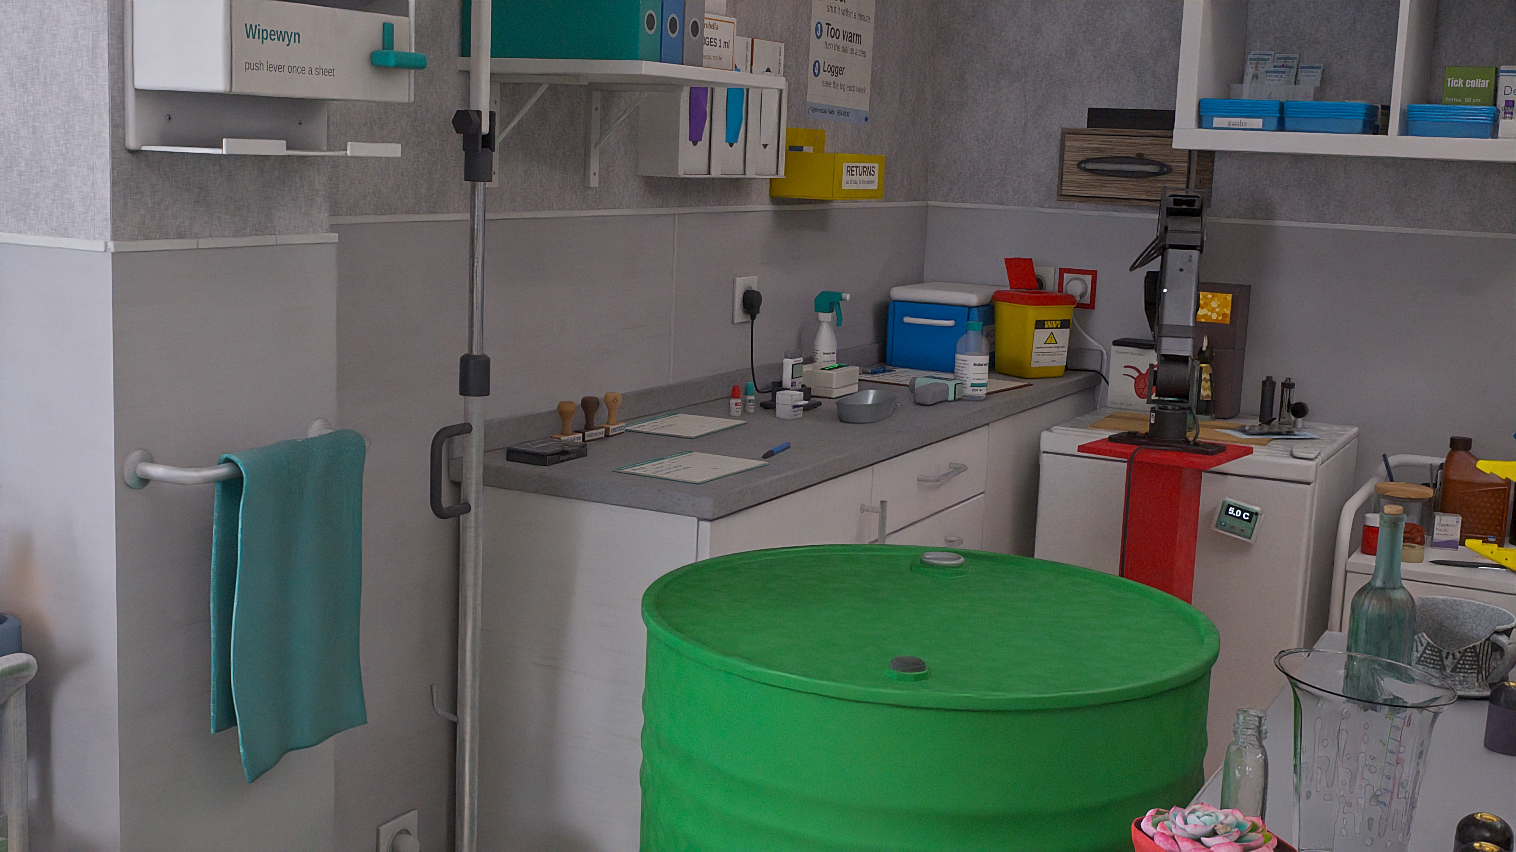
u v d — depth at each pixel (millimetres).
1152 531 3058
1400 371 3621
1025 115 3923
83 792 1738
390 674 2466
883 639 1761
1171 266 3103
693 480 2419
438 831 2608
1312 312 3687
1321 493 3298
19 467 1725
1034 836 1599
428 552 2514
